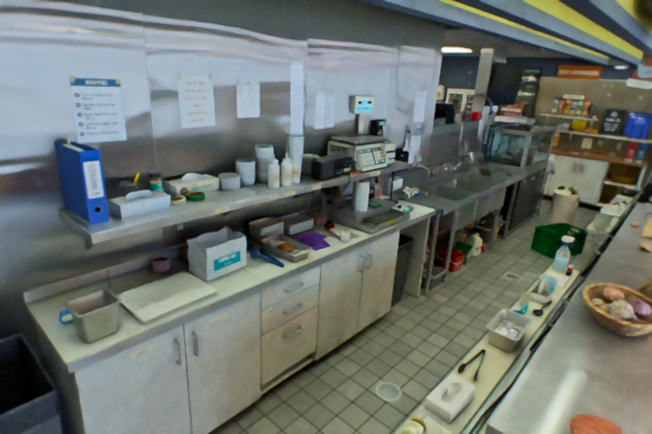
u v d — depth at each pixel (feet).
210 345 6.735
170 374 6.282
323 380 9.108
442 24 13.008
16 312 6.199
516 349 6.726
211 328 6.654
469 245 15.526
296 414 8.166
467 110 26.772
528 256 16.273
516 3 6.961
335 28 9.590
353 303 9.772
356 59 10.425
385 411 8.359
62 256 6.474
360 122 10.932
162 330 5.910
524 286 13.842
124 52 6.364
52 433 5.326
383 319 11.518
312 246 8.790
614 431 2.773
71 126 6.093
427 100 13.585
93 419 5.519
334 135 10.565
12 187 5.751
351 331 10.052
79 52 5.922
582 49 15.855
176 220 6.270
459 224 13.201
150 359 5.942
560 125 23.821
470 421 5.337
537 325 7.429
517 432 2.783
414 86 12.772
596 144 23.206
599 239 12.920
